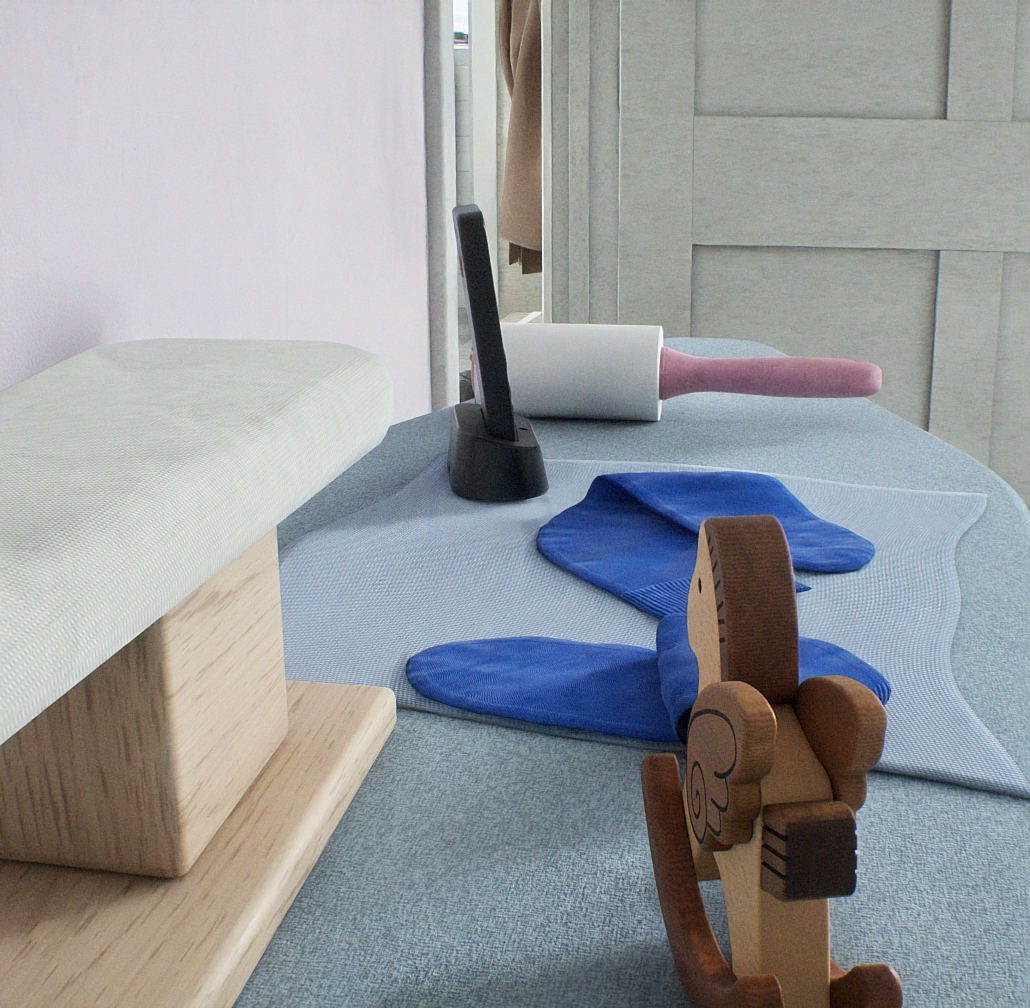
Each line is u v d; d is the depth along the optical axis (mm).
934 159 2027
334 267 912
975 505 654
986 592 550
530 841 376
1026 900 344
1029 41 1977
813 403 858
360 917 342
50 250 571
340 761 390
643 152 2083
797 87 2041
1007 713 447
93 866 332
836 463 730
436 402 1159
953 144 2017
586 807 394
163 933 310
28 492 283
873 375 788
